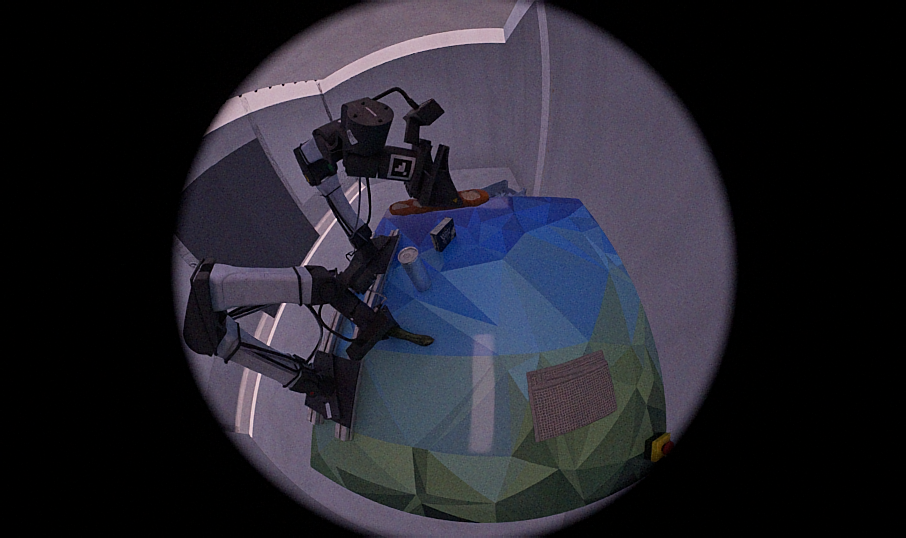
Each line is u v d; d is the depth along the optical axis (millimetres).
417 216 838
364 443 277
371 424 315
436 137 2846
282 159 1533
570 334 401
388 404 353
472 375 386
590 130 626
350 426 280
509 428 287
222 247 835
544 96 984
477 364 402
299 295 218
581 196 927
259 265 1404
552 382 330
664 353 290
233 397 589
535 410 300
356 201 3293
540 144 1429
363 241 545
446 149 208
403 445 280
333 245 2403
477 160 3207
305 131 1773
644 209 423
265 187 1364
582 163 822
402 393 371
